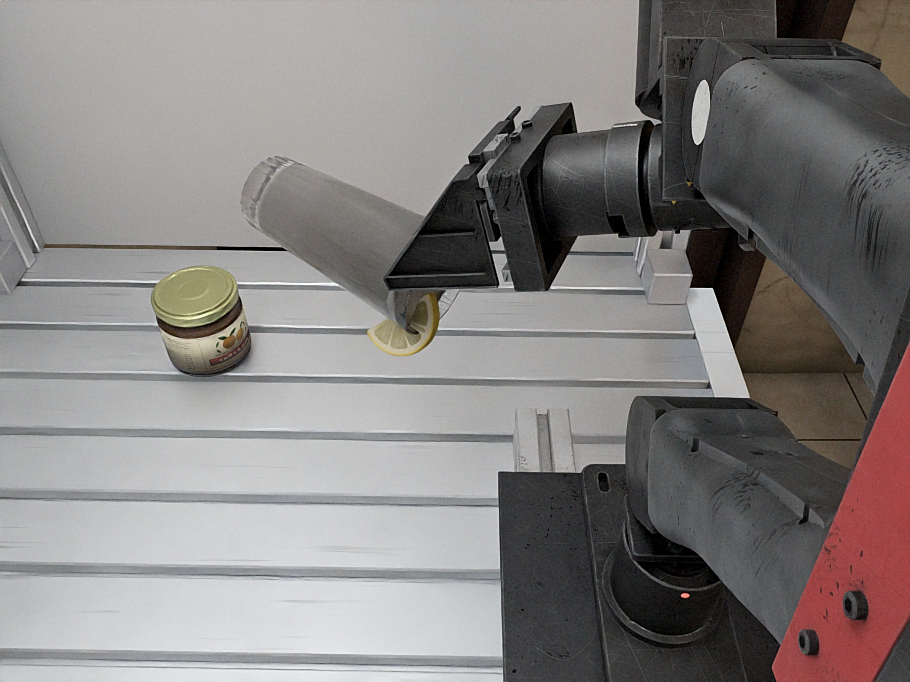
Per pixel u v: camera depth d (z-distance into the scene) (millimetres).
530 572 482
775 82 255
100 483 585
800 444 318
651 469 360
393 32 643
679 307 733
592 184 405
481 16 633
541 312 727
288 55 657
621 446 613
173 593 521
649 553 406
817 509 214
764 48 305
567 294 746
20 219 758
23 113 697
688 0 376
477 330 711
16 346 690
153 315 720
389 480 588
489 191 415
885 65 1190
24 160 730
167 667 486
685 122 352
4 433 631
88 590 522
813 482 251
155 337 699
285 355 684
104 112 696
